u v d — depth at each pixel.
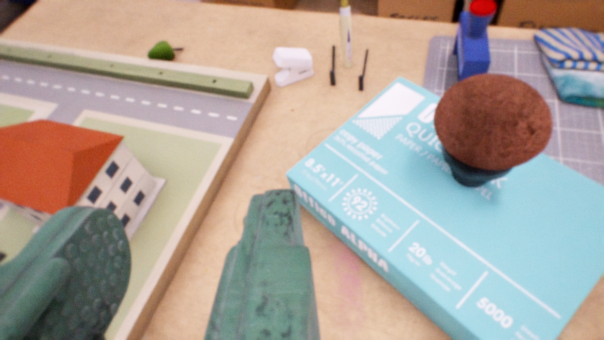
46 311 0.078
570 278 0.361
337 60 0.666
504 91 0.335
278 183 0.541
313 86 0.639
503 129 0.323
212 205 0.535
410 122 0.486
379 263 0.421
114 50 0.774
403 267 0.388
